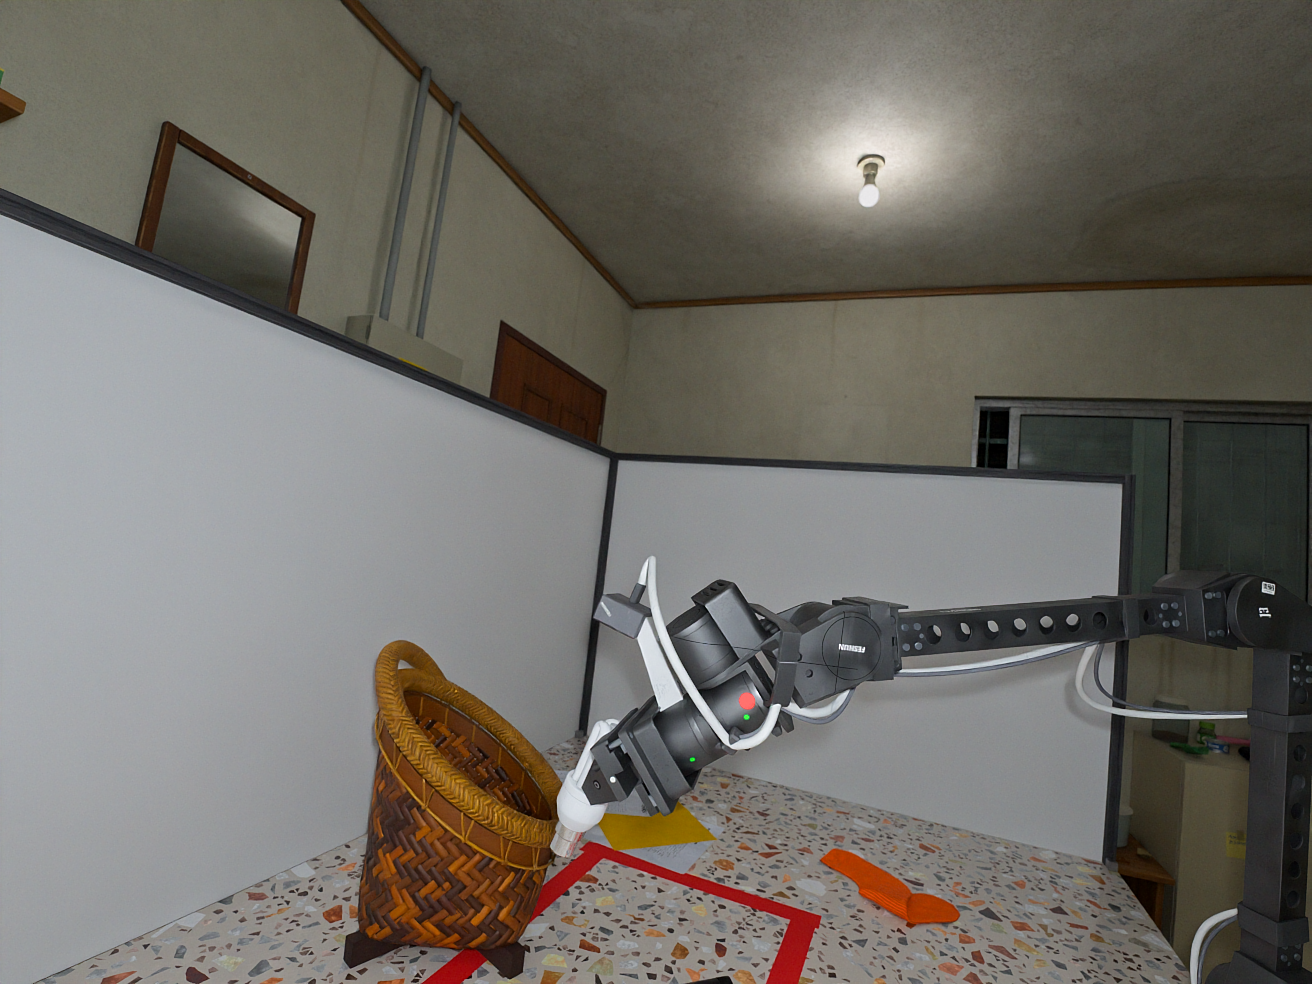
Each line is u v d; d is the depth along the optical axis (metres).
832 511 1.522
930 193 2.009
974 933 0.920
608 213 2.365
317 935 0.756
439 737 0.940
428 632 1.138
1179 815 1.828
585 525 1.666
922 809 1.357
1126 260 2.252
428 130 1.761
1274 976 0.503
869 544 1.477
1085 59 1.413
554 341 2.509
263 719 0.845
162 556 0.714
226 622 0.790
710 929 0.870
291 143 1.367
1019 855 1.212
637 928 0.854
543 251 2.382
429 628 1.140
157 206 1.105
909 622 0.484
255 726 0.834
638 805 1.272
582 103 1.773
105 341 0.646
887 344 2.727
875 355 2.740
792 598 1.534
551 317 2.473
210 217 1.206
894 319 2.729
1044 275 2.441
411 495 1.078
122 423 0.667
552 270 2.454
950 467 1.409
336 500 0.935
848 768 1.430
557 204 2.338
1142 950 0.905
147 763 0.709
